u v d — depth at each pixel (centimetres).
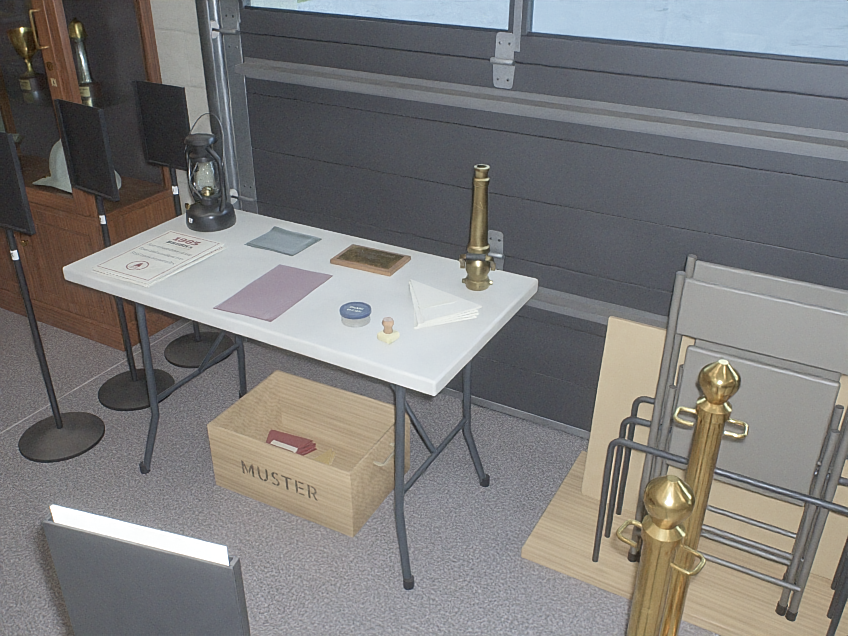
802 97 202.5
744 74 206.8
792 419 184.9
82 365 321.7
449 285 220.5
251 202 307.3
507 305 210.3
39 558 230.1
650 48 215.4
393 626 209.8
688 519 155.8
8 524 242.1
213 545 83.3
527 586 222.1
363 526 242.3
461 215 266.5
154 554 85.5
